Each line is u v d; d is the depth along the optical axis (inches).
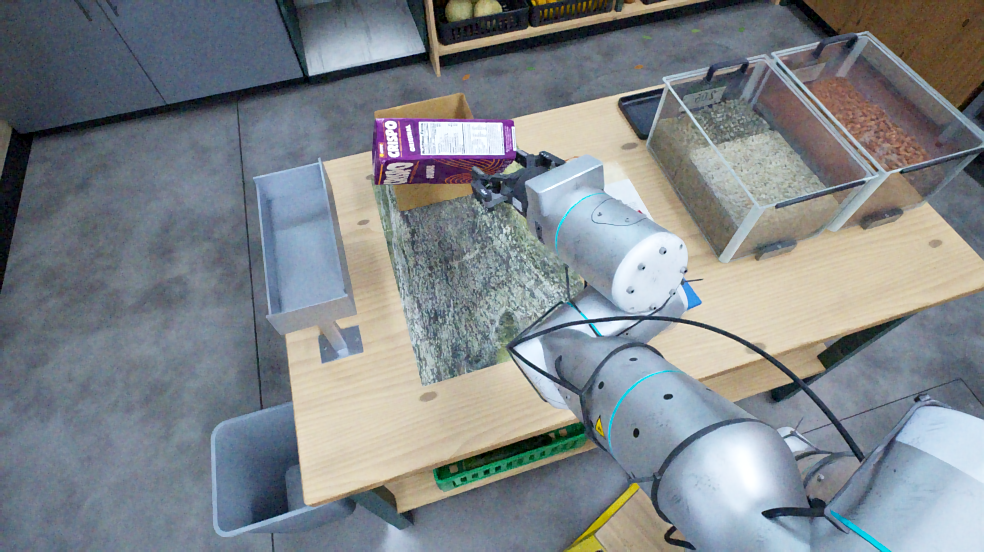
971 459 10.87
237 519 51.61
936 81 89.90
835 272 42.05
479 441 35.45
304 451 35.26
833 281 41.62
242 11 87.60
